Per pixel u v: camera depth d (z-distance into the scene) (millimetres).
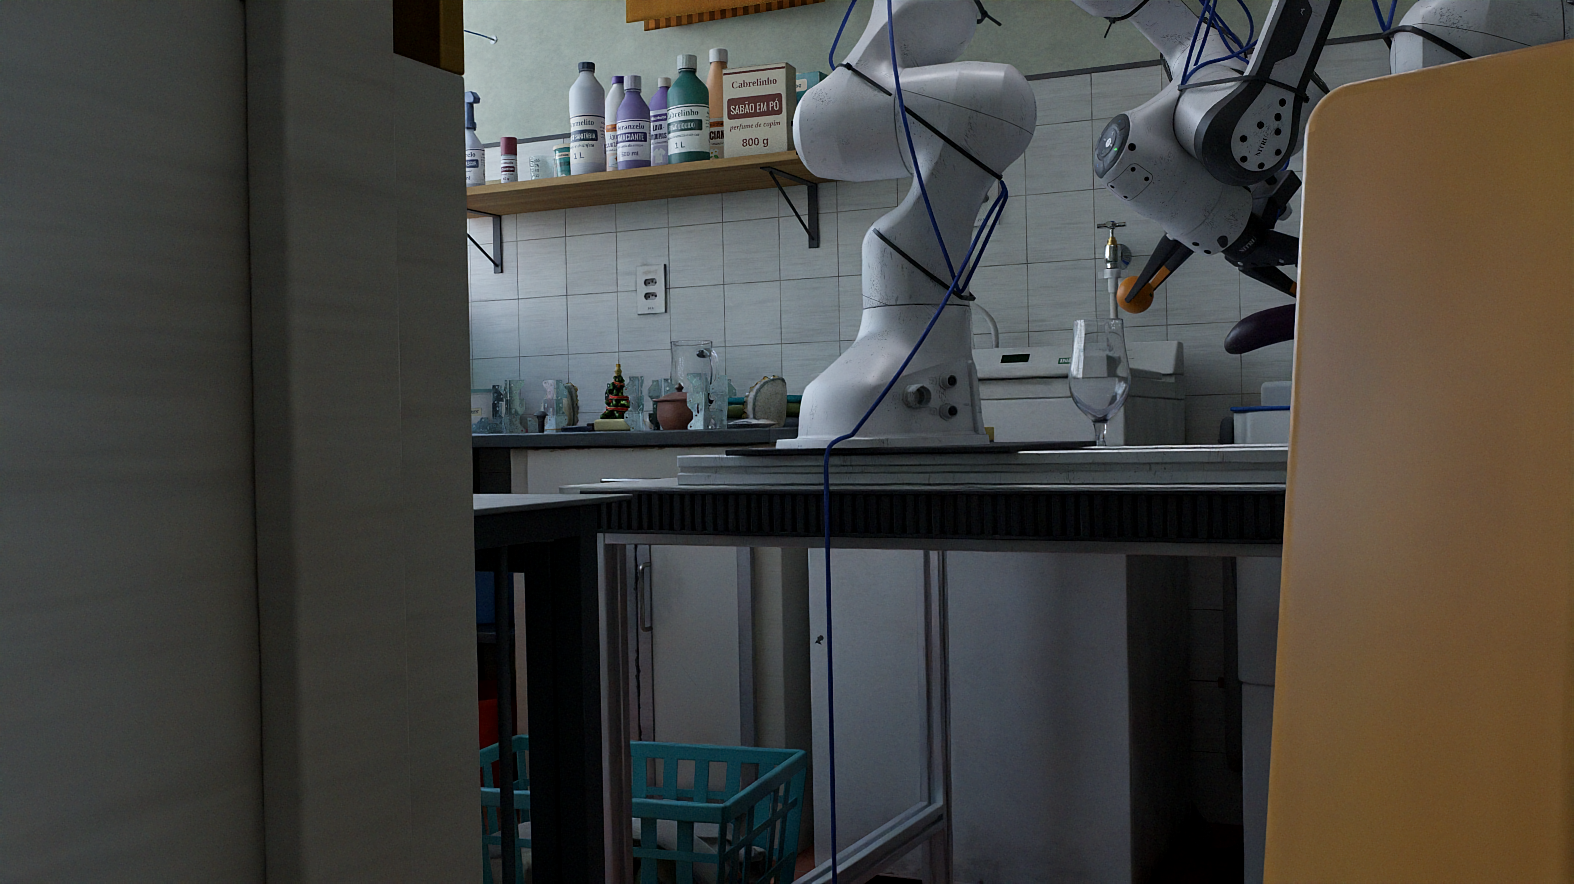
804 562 2891
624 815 1538
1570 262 149
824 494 1309
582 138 3303
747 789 2172
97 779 244
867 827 2607
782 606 2794
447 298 332
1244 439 2400
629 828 1545
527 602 904
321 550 278
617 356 3585
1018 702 2485
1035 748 2473
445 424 331
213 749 267
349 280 287
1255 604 2391
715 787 2844
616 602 1537
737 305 3443
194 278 265
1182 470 1239
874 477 1370
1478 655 151
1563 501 146
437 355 329
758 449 1402
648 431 2866
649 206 3540
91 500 244
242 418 275
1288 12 1403
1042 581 2463
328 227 281
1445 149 161
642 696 2905
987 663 2507
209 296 268
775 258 3399
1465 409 155
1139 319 3045
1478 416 154
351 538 286
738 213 3438
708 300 3475
